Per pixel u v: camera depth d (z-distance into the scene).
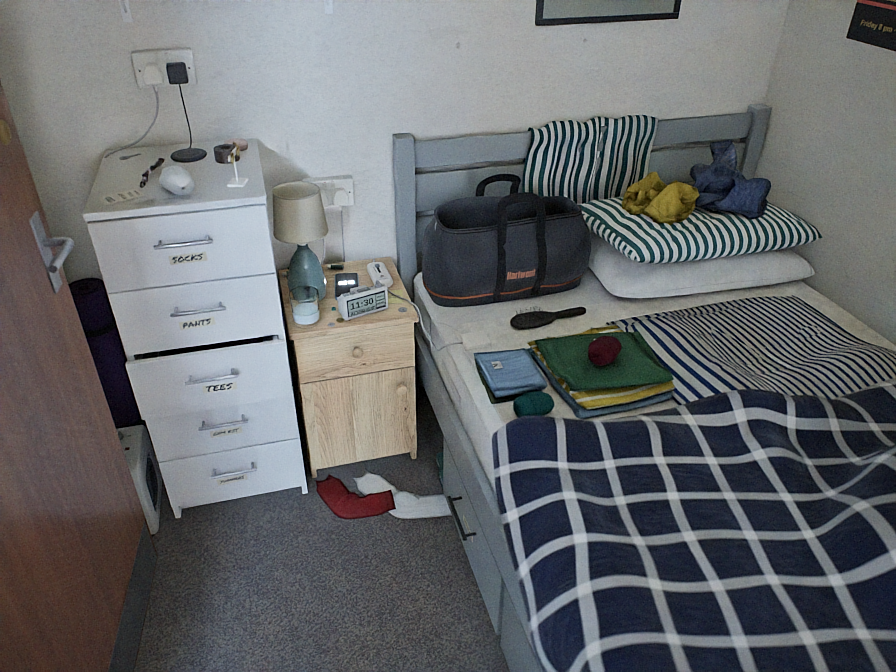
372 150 2.108
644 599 1.156
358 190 2.164
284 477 2.103
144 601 1.811
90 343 2.059
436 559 1.978
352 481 2.227
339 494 2.175
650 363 1.727
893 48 1.879
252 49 1.873
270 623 1.810
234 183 1.683
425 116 2.096
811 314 2.021
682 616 1.140
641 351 1.779
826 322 1.984
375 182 2.165
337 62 1.948
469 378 1.803
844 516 1.266
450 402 1.940
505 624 1.640
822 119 2.148
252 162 1.816
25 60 1.750
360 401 2.102
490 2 1.971
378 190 2.181
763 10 2.201
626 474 1.406
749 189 2.011
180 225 1.612
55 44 1.749
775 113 2.335
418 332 2.230
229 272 1.706
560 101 2.184
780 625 1.126
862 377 1.715
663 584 1.188
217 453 1.989
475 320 2.021
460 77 2.061
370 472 2.260
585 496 1.340
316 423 2.102
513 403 1.649
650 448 1.457
